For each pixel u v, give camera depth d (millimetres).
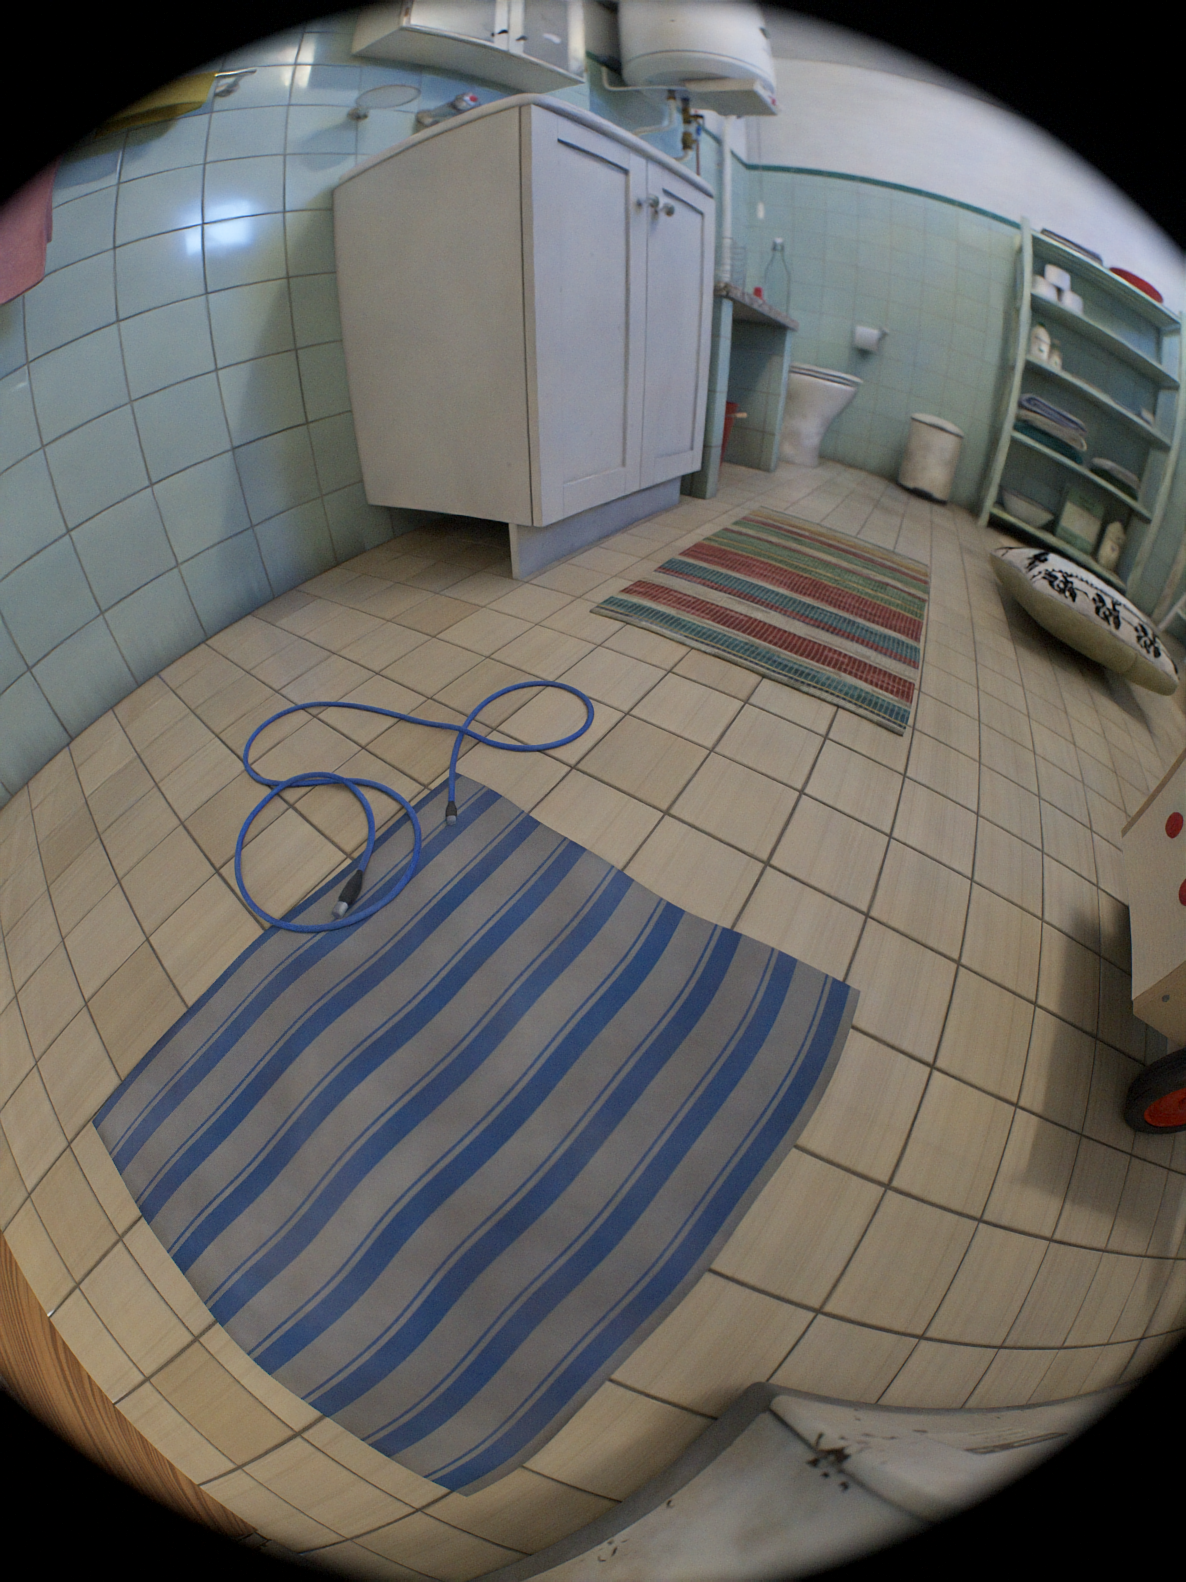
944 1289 167
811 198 916
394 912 399
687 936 384
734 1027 333
